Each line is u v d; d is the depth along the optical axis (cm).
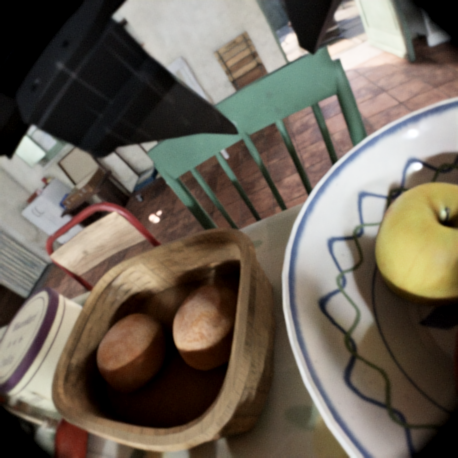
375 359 15.1
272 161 195.4
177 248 28.5
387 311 17.4
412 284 14.4
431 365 14.2
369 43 237.4
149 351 25.5
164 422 22.4
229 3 197.4
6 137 6.2
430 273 13.1
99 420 18.1
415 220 13.7
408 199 14.9
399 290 15.8
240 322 17.1
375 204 21.4
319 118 42.9
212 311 22.2
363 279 19.1
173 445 14.0
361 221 21.2
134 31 231.9
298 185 159.7
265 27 210.3
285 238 30.1
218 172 236.5
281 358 21.4
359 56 236.5
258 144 227.4
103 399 27.6
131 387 24.6
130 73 5.5
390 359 14.9
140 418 24.0
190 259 30.4
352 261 19.9
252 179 194.7
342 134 168.5
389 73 186.2
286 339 22.3
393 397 13.0
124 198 326.3
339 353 15.0
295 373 20.0
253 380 17.4
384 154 20.5
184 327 22.5
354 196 21.1
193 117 7.9
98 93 5.4
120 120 5.7
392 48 196.6
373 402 12.7
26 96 5.0
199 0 195.8
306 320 15.0
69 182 335.5
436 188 14.7
